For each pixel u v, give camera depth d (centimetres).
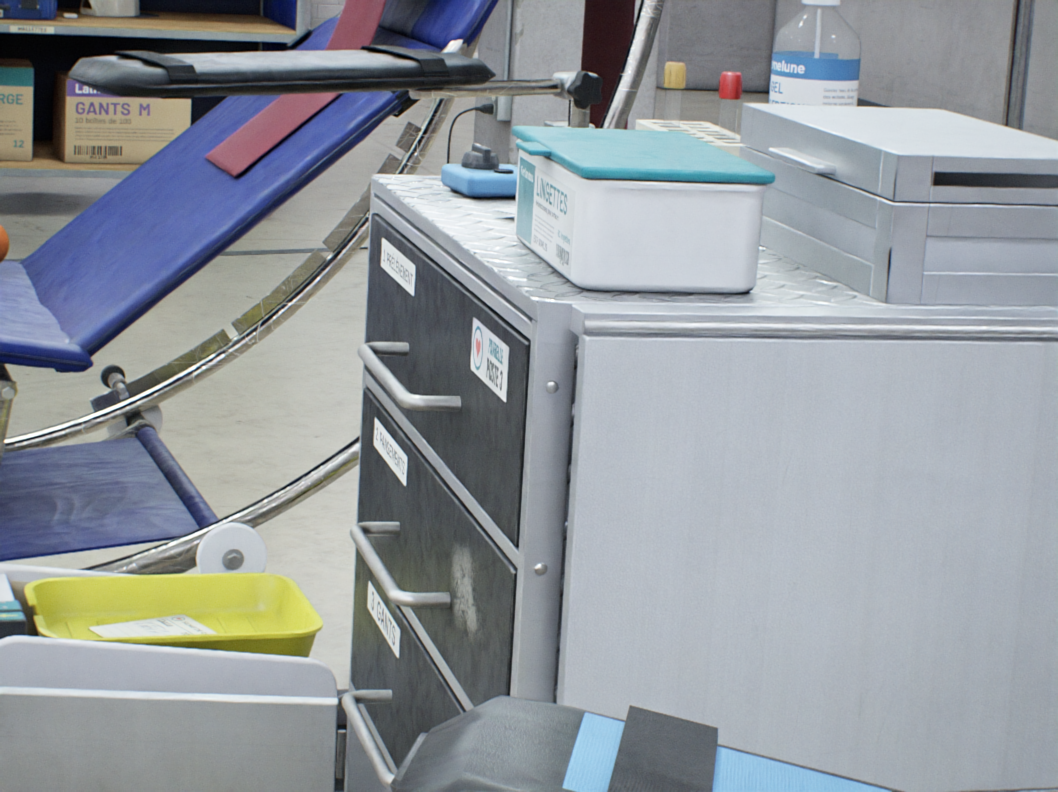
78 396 542.6
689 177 152.8
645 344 147.0
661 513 149.5
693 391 148.3
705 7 1343.9
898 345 150.7
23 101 782.2
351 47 308.7
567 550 149.8
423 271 180.1
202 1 846.5
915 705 156.2
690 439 148.9
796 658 153.6
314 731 207.4
